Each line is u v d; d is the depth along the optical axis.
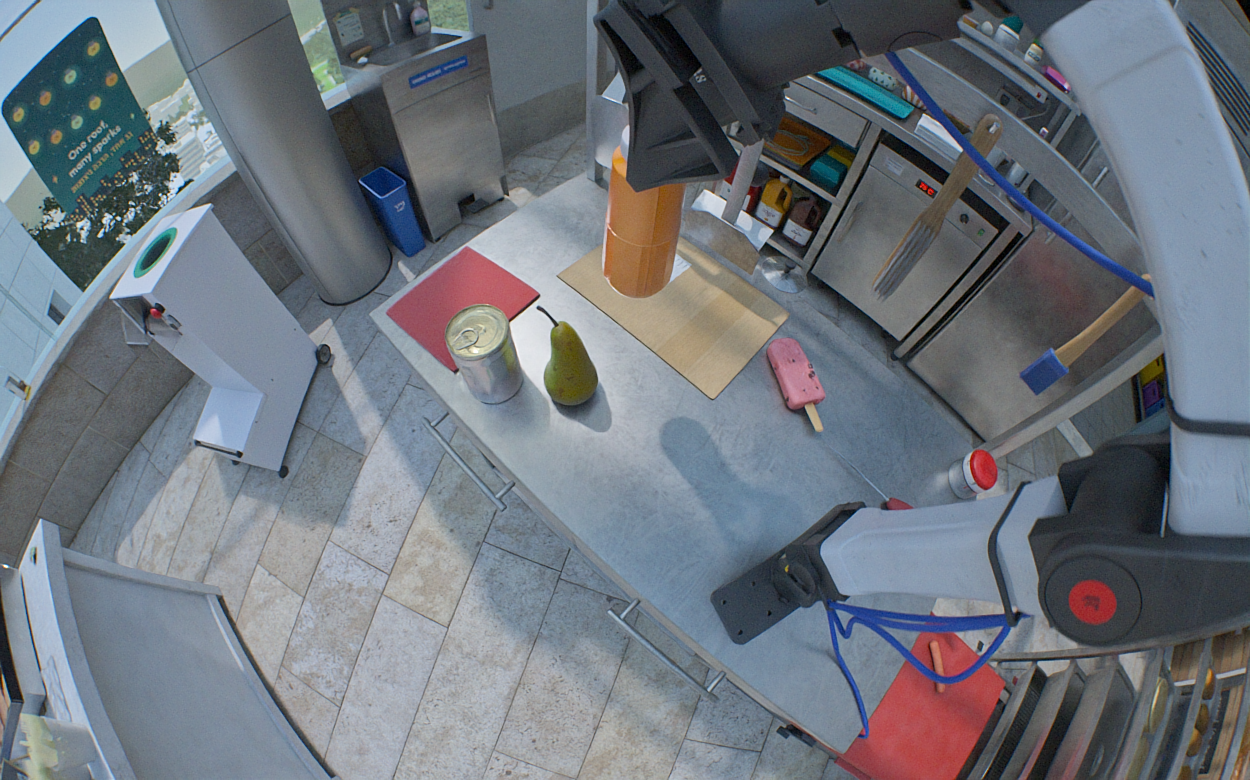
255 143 0.890
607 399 0.535
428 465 1.369
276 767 0.687
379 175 1.580
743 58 0.142
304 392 1.425
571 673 1.098
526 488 0.487
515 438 0.509
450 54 1.160
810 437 0.518
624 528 0.465
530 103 1.957
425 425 0.628
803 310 0.612
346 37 1.077
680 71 0.150
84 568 0.500
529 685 1.076
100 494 1.170
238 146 0.872
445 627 1.141
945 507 0.219
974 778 0.569
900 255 0.374
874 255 1.368
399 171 1.505
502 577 1.220
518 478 0.488
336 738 0.928
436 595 1.182
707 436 0.516
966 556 0.173
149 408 1.327
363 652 1.077
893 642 0.236
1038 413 0.375
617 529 0.464
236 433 1.113
